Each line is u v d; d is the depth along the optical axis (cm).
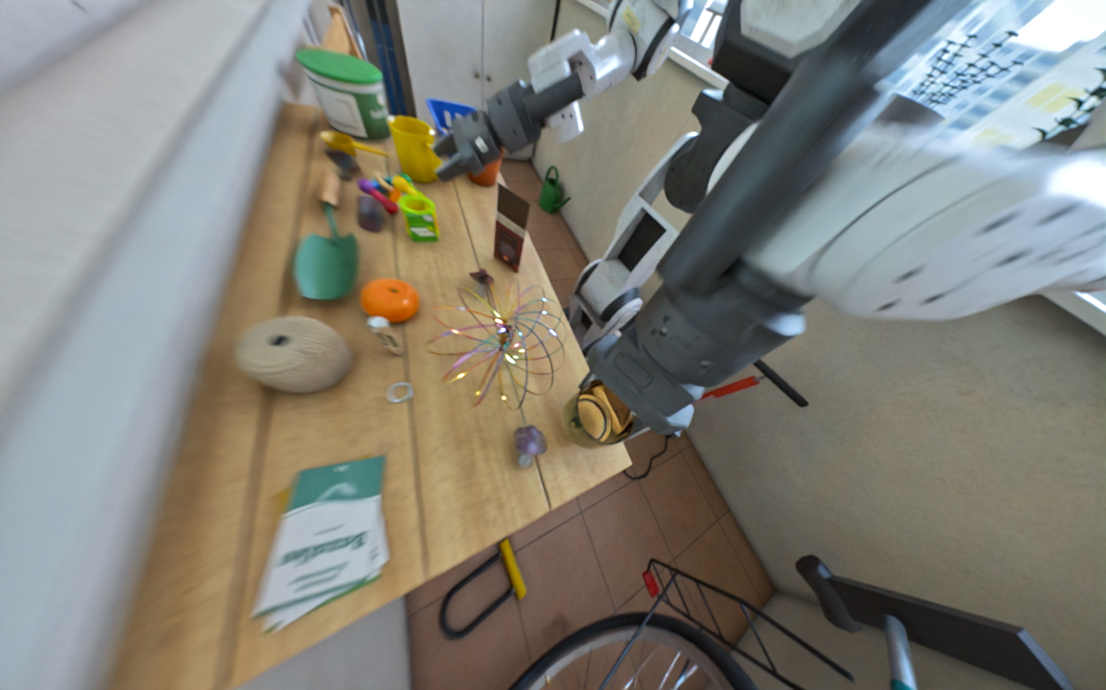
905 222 8.1
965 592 57.0
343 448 26.0
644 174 119.0
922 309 10.7
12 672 11.0
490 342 37.4
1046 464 46.3
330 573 20.9
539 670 61.8
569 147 172.7
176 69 34.5
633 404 23.2
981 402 51.2
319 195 39.7
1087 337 41.4
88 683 15.5
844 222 9.5
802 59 27.4
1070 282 14.7
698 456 118.9
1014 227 7.6
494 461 29.4
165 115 29.5
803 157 9.0
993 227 7.3
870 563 71.0
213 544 20.2
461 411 31.3
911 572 64.2
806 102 8.4
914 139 9.1
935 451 57.5
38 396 15.4
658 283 123.3
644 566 88.6
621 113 125.0
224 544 20.4
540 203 196.4
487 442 30.3
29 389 15.4
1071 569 45.8
